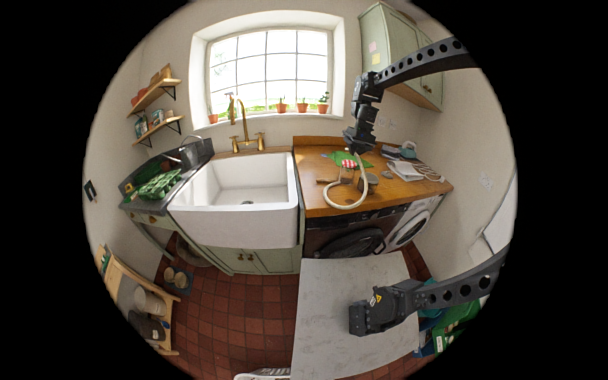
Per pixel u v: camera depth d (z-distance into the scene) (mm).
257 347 334
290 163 606
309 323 184
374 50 320
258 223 383
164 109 442
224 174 749
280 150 742
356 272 296
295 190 426
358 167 547
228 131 712
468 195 311
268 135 777
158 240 658
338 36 403
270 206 361
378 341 97
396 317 77
